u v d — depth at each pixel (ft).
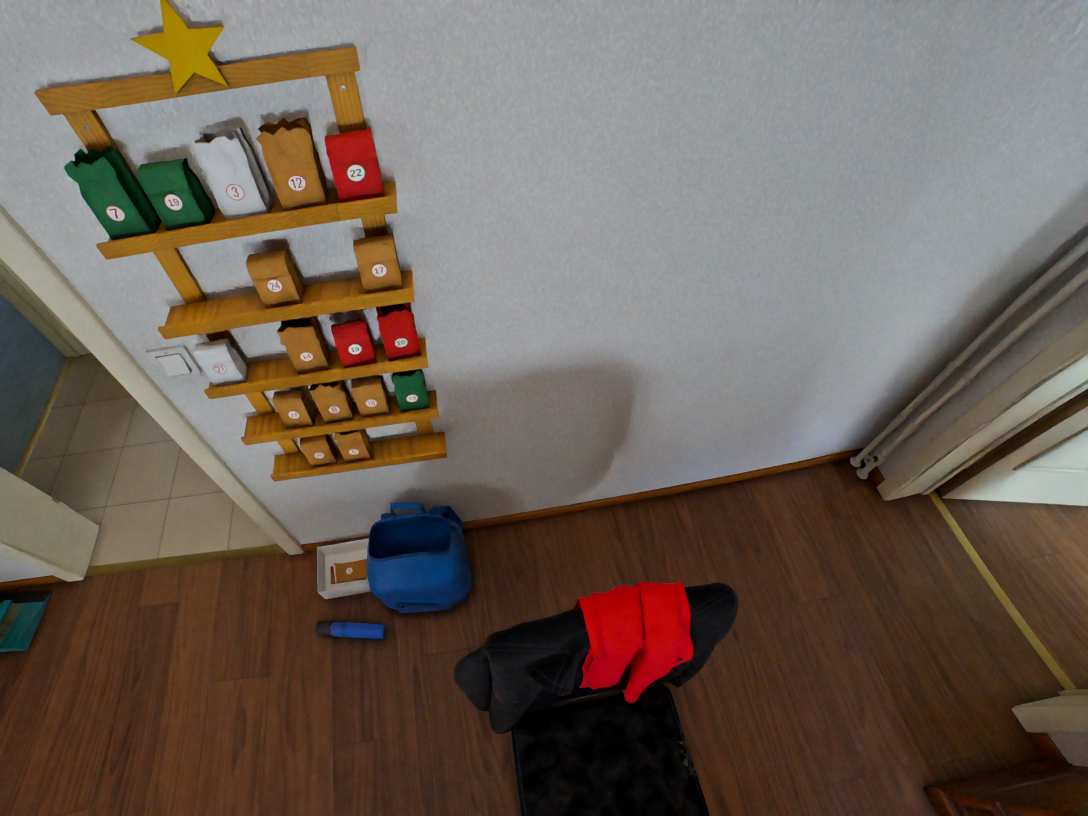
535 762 3.677
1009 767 4.709
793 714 5.060
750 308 3.996
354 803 4.680
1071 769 4.396
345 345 3.300
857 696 5.128
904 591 5.774
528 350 3.972
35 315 7.457
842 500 6.527
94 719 5.084
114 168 2.178
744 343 4.357
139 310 3.016
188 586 5.977
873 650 5.398
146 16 1.875
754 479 6.759
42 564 5.481
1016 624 5.497
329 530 5.944
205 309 2.967
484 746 4.993
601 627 2.760
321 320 3.374
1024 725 4.892
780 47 2.382
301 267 3.011
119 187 2.192
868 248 3.645
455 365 3.970
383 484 5.260
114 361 3.242
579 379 4.377
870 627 5.549
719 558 6.134
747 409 5.298
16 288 7.063
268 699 5.244
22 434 7.339
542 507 6.363
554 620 2.791
